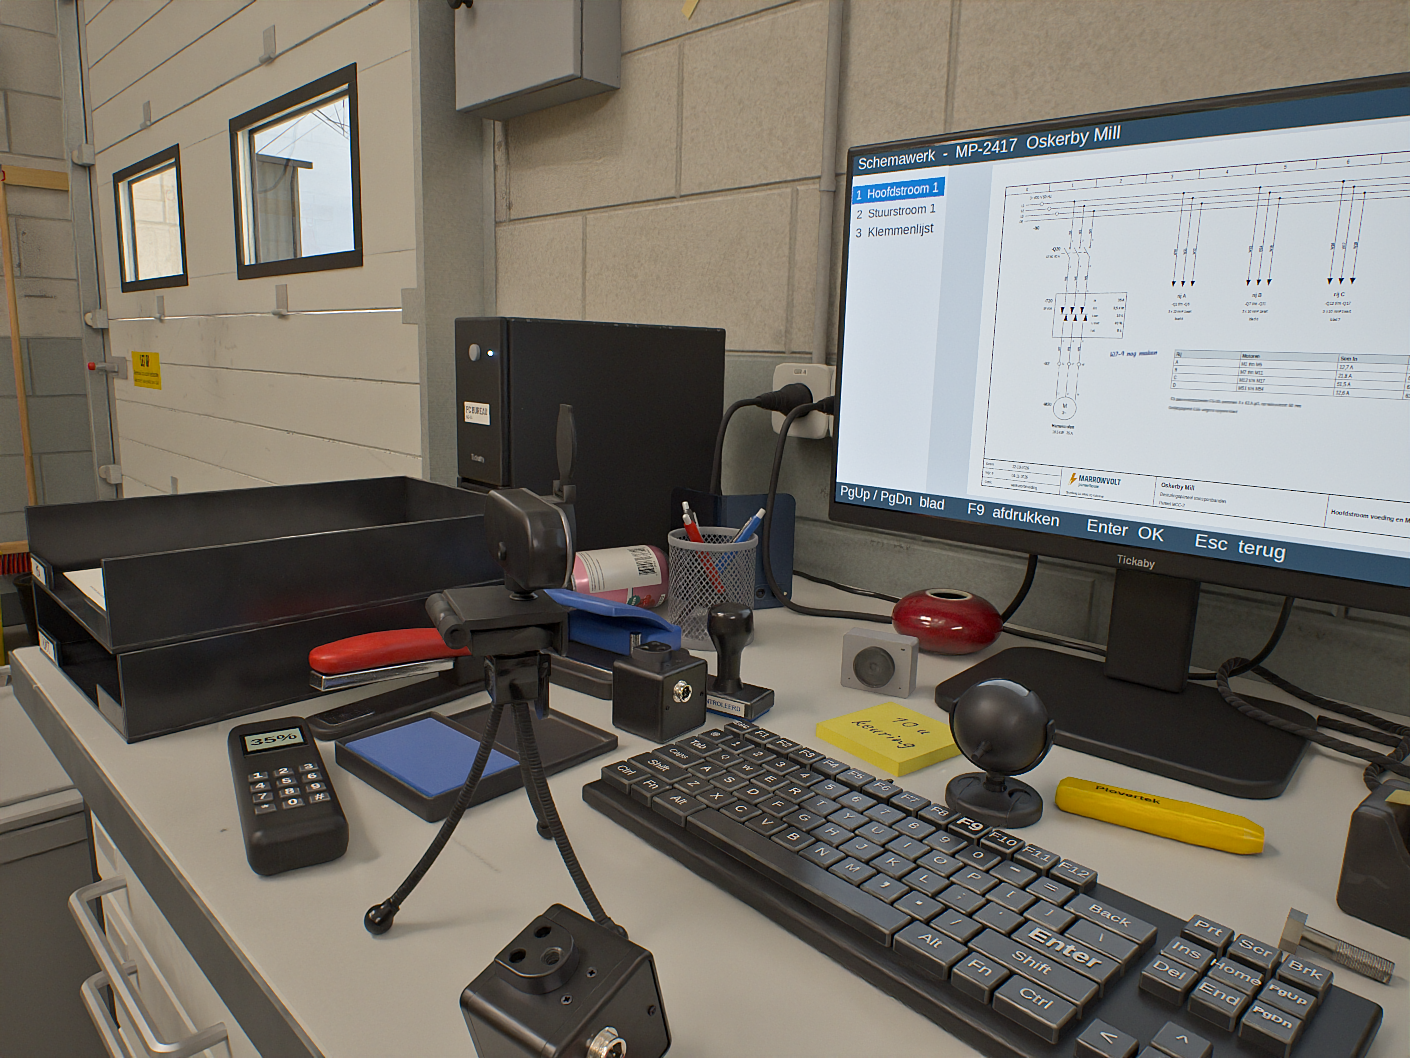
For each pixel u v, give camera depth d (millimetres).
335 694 690
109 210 2900
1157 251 625
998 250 699
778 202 1101
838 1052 347
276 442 2135
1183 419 628
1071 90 847
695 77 1170
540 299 1453
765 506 937
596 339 951
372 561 697
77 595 695
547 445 931
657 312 1270
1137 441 650
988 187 698
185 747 591
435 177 1460
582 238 1364
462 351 933
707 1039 352
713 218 1177
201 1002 571
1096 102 833
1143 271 633
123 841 528
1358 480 565
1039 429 695
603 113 1300
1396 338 543
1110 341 653
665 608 951
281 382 2073
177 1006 623
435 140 1450
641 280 1285
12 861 844
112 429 3170
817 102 1045
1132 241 635
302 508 902
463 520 748
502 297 1526
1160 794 565
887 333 771
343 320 1818
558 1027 288
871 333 781
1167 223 619
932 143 724
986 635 799
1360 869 434
